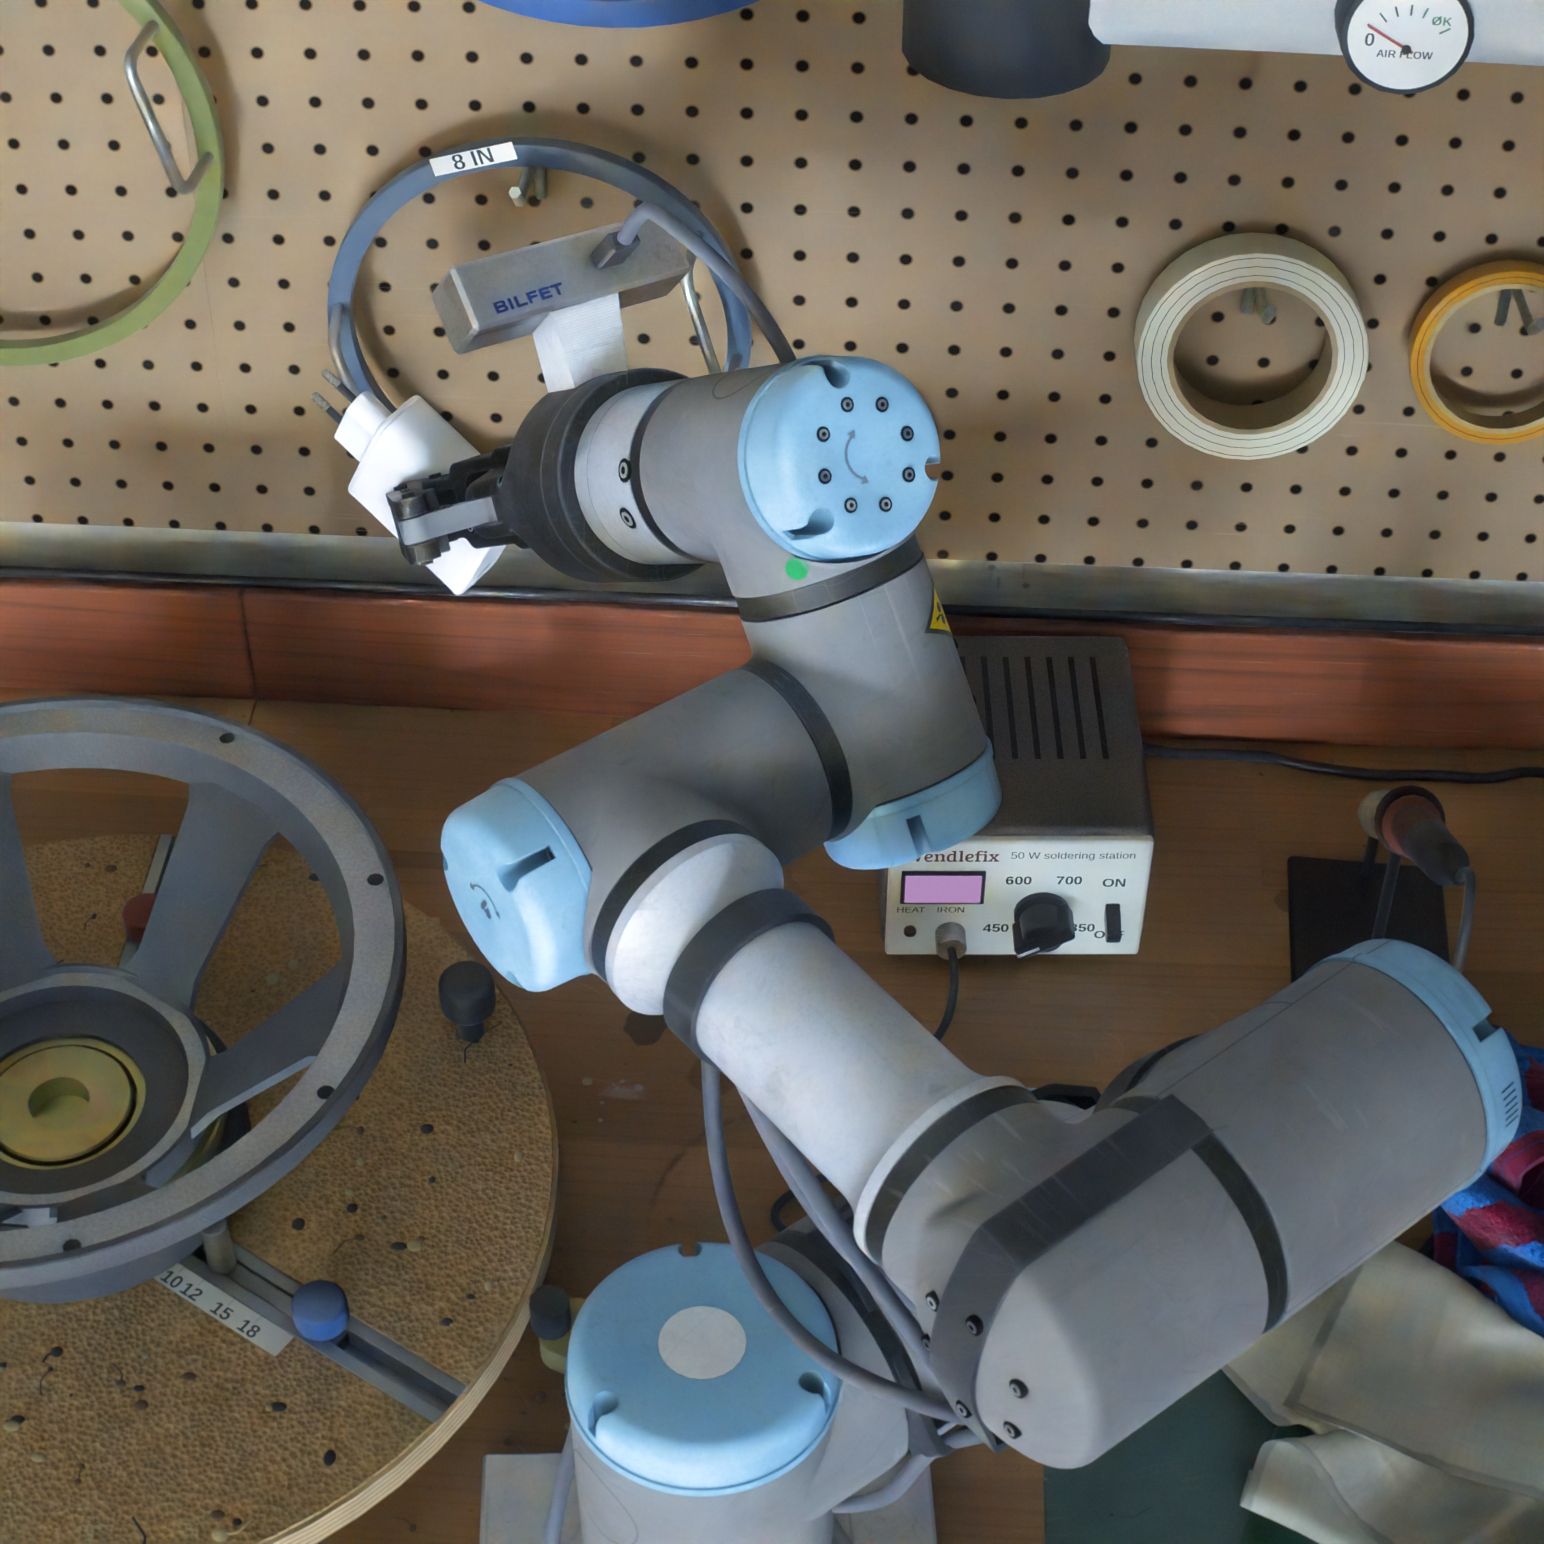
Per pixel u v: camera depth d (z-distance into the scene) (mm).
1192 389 1263
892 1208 677
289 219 1252
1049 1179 655
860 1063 705
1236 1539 1015
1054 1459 651
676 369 1295
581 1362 827
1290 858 1317
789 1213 1149
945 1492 1036
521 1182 1103
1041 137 1206
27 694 1416
